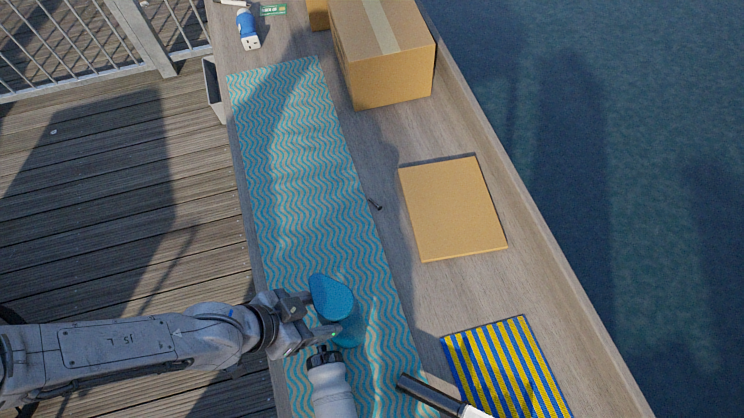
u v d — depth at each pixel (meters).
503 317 0.910
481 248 0.974
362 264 0.986
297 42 1.353
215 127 2.326
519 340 0.884
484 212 1.016
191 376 1.720
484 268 0.964
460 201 1.034
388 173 1.100
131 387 1.716
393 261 0.986
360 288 0.960
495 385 0.847
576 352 0.868
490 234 0.989
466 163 1.084
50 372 0.391
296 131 1.183
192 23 2.747
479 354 0.876
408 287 0.955
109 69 2.597
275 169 1.128
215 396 1.679
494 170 1.059
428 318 0.920
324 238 1.024
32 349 0.392
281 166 1.131
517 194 0.971
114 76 2.459
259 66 1.313
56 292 1.931
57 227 2.092
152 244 2.014
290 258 1.005
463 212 1.020
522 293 0.932
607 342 0.797
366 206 1.057
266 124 1.202
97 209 2.126
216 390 1.689
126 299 1.893
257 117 1.216
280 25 1.396
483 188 1.047
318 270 0.987
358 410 0.843
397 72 1.107
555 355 0.868
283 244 1.023
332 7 1.144
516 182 0.971
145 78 2.540
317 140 1.163
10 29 2.839
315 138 1.167
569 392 0.835
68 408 1.694
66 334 0.420
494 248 0.972
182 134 2.318
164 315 0.511
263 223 1.053
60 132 2.382
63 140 2.355
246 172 1.129
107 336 0.447
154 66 2.463
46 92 2.439
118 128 2.378
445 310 0.925
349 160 1.126
